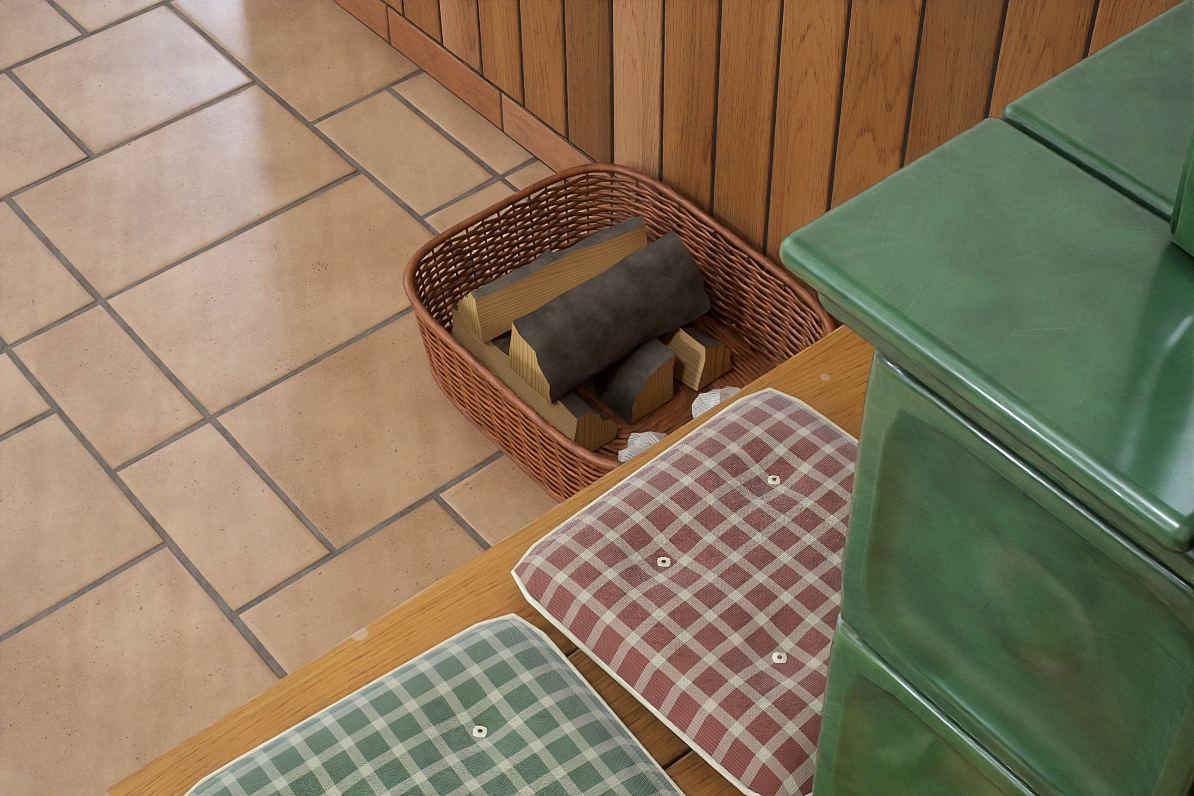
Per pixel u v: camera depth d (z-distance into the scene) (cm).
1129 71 94.0
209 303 238.1
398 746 131.7
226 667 197.5
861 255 84.3
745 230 224.1
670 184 232.9
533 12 239.4
